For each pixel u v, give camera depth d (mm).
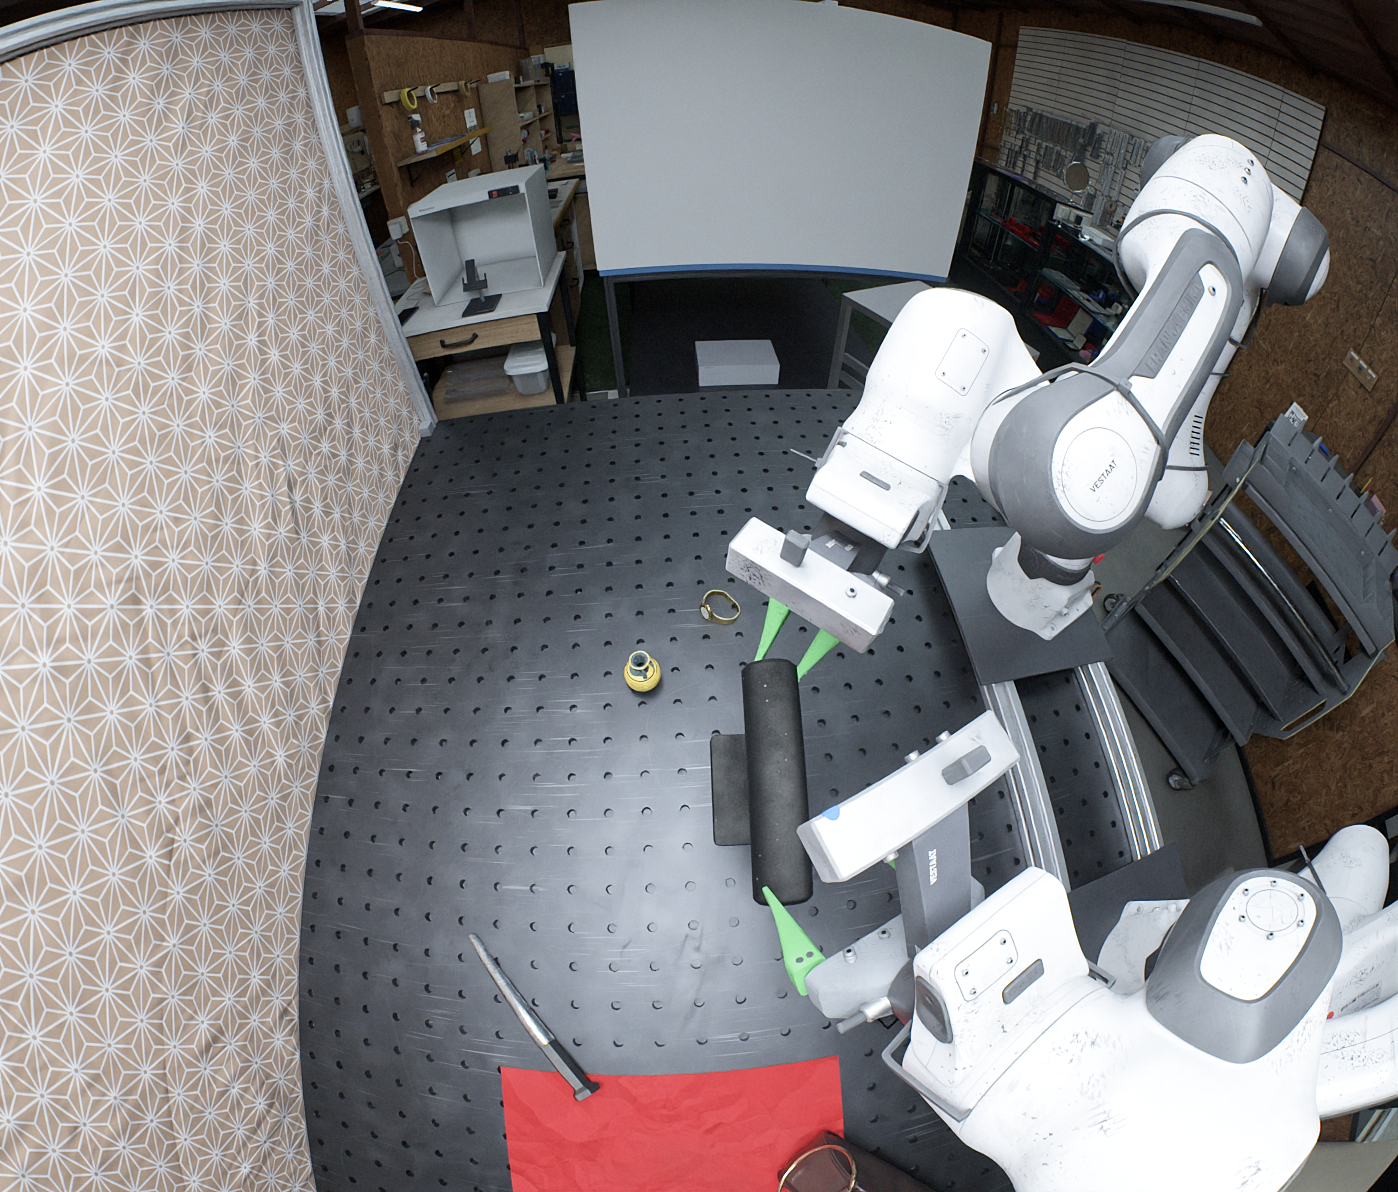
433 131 1722
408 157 1556
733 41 949
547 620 824
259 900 444
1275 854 911
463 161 2142
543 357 1911
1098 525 213
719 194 1364
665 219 1429
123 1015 165
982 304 270
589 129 1163
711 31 923
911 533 328
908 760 179
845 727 692
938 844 162
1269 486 734
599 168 1271
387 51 1141
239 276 469
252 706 529
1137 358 190
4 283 119
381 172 1458
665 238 1484
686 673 752
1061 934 132
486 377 2114
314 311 664
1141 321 188
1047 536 235
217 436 480
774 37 934
